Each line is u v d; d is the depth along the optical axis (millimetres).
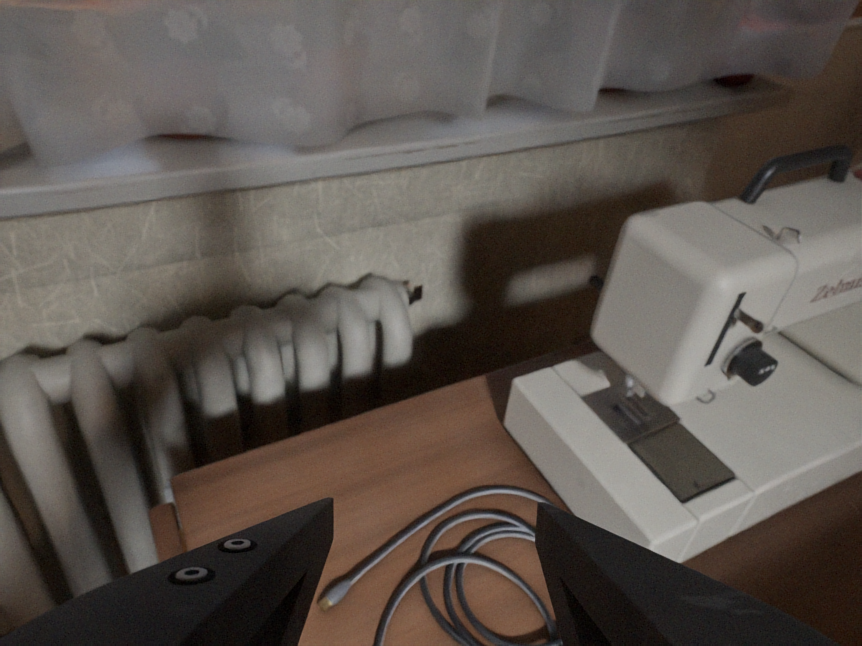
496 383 674
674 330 431
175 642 74
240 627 91
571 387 582
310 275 948
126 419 862
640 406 566
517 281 1188
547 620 477
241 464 564
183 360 762
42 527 896
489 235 1082
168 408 741
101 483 772
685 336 425
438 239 1030
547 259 1193
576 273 1262
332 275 968
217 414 781
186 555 100
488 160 986
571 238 1191
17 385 684
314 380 827
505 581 503
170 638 75
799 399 597
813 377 624
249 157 709
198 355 756
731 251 416
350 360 845
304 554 120
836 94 1648
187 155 697
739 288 401
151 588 88
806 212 476
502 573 505
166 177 666
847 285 482
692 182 1270
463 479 573
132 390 917
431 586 494
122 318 845
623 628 92
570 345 1403
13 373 691
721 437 549
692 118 1008
